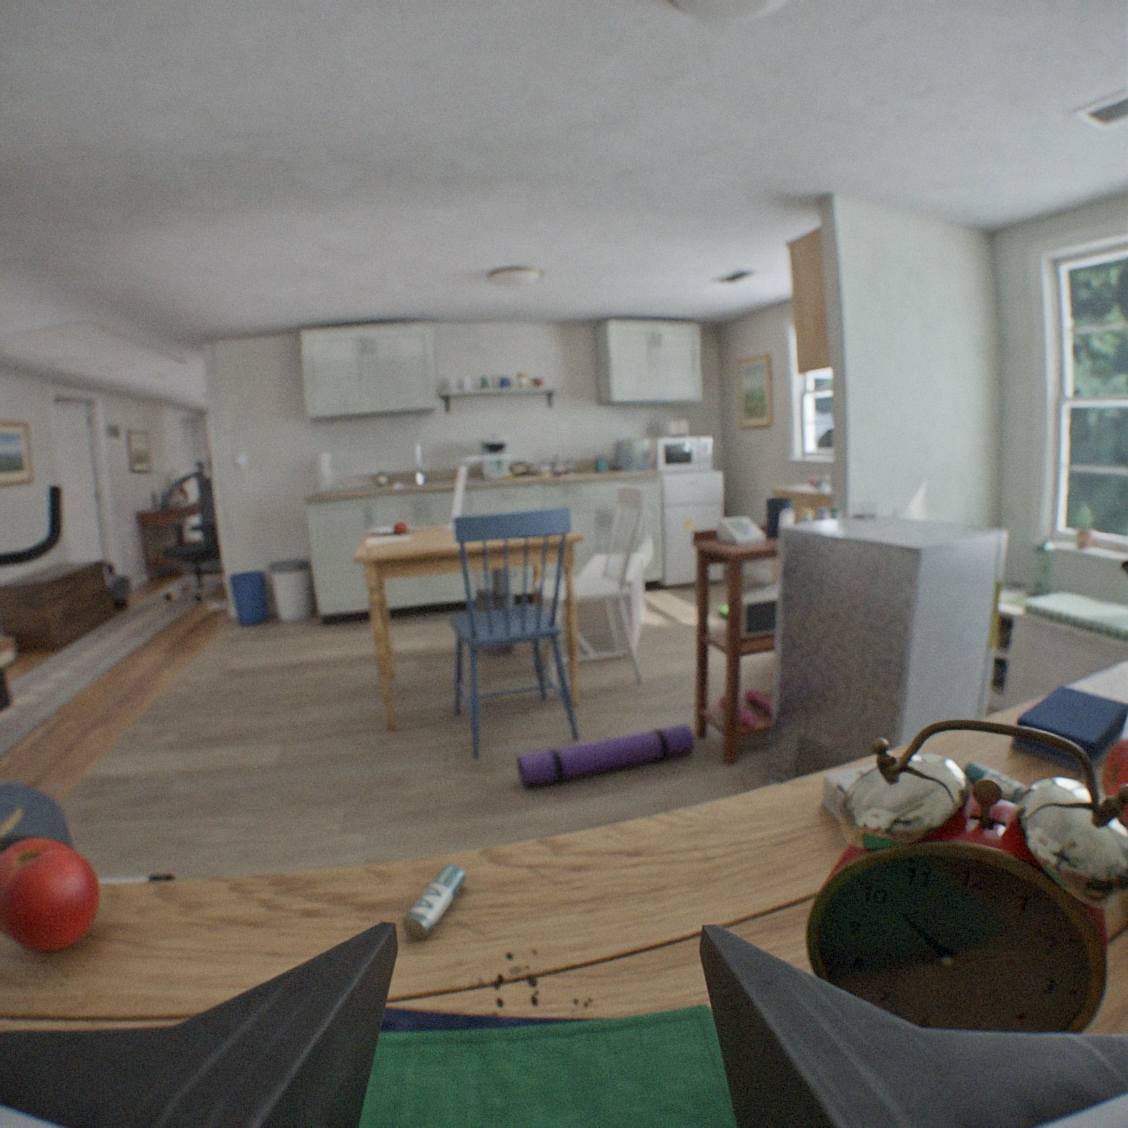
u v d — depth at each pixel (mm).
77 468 5136
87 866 255
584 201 2236
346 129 1504
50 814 1149
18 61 848
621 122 1599
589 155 1824
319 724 2486
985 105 1296
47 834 1117
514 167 1891
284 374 4177
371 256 2703
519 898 307
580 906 299
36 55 852
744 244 2783
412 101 1403
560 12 1070
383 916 291
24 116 1038
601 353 4624
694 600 4272
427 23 1073
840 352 2222
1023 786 330
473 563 2393
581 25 1121
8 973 212
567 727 2408
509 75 1320
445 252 2768
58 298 2402
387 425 4440
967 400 2401
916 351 2283
